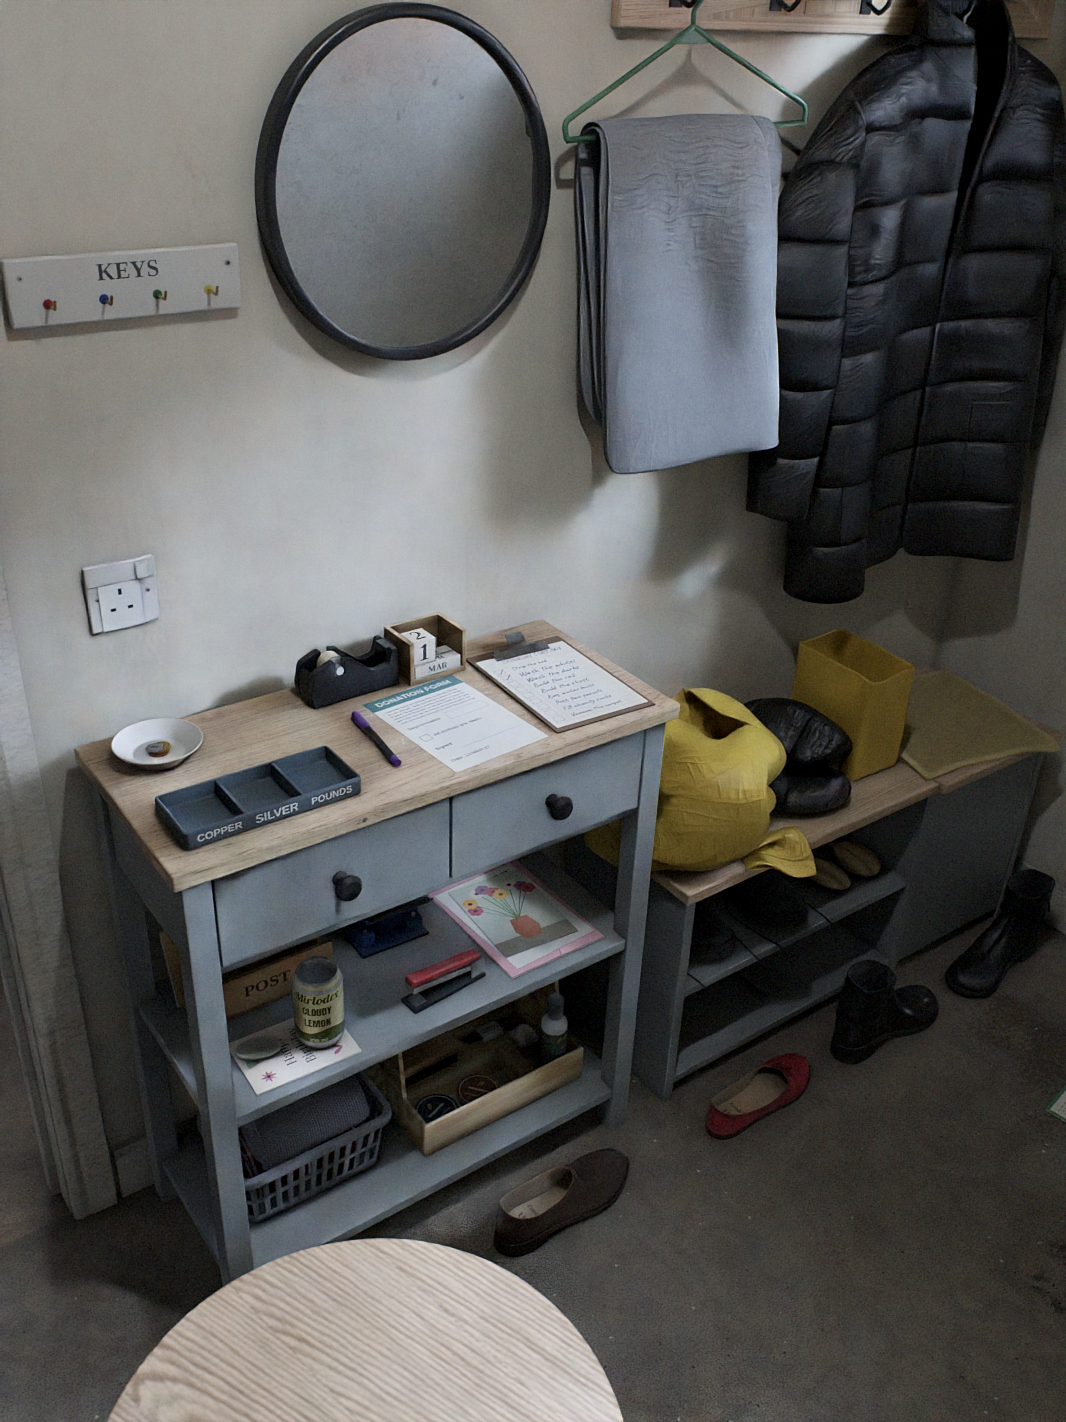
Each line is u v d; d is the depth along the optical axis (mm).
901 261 1963
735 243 1689
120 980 1790
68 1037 1755
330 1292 902
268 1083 1628
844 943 2469
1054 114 1997
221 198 1416
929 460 2219
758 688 2372
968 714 2445
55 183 1311
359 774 1538
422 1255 931
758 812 1861
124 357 1428
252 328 1501
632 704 1709
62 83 1277
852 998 2185
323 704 1676
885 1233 1939
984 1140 2106
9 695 1496
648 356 1712
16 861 1595
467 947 1877
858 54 1869
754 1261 1888
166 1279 1827
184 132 1364
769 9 1717
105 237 1362
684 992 2049
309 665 1685
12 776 1541
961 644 2632
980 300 2105
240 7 1345
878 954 2444
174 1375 844
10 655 1476
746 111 1792
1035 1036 2326
